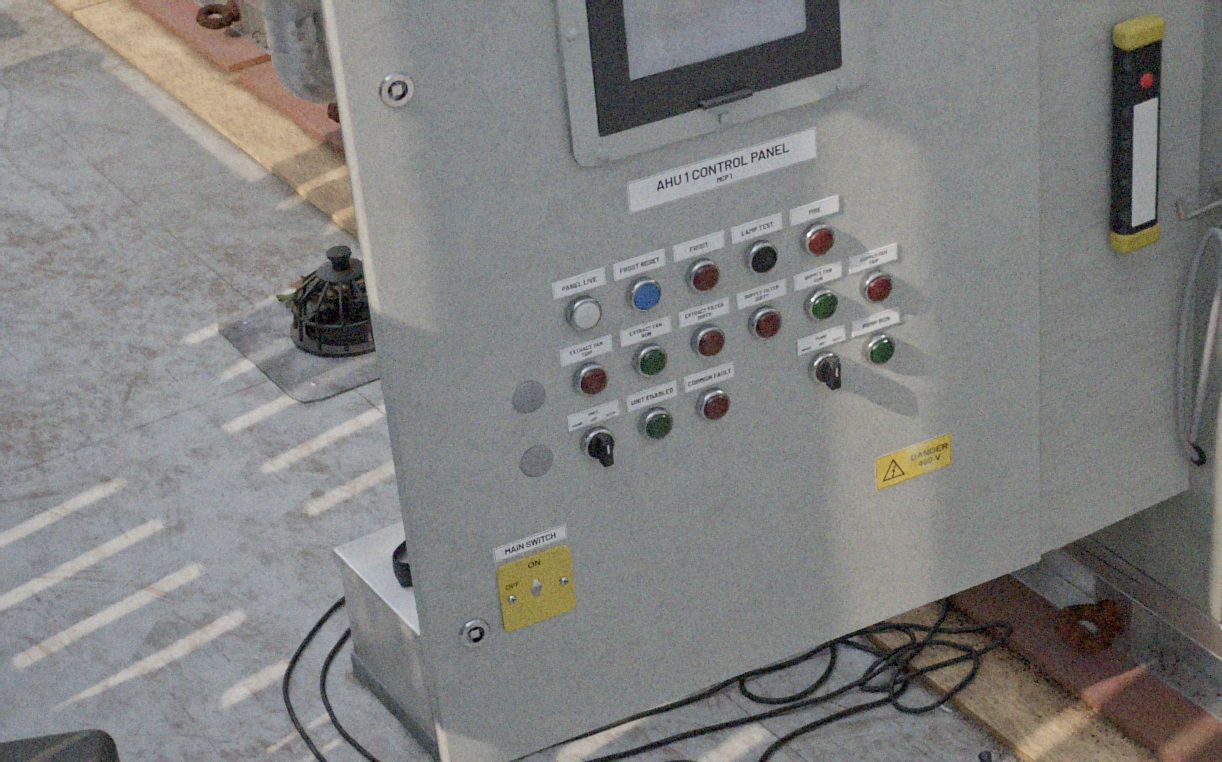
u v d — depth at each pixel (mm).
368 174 1920
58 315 3621
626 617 2225
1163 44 2246
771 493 2237
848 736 2677
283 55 3514
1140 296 2364
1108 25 2202
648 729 2715
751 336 2152
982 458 2333
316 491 3170
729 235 2095
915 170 2153
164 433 3319
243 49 4324
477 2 1898
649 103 1994
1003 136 2180
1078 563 2728
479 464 2083
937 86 2125
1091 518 2456
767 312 2136
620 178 2023
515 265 2014
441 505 2084
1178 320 2405
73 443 3317
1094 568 2705
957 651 2764
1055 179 2244
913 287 2208
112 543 3108
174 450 3281
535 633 2187
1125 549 2644
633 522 2182
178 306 3614
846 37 2053
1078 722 2645
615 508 2166
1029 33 2144
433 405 2037
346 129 1903
